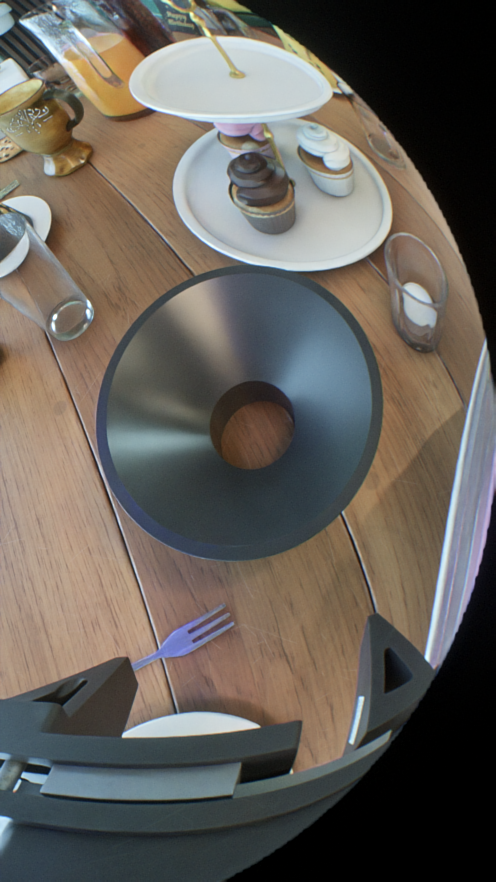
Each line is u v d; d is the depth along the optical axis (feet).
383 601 0.629
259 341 0.884
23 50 5.592
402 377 0.741
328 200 0.958
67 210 1.698
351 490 0.591
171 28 1.842
